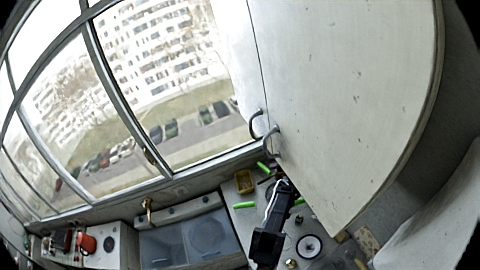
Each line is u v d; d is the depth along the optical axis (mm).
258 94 416
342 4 90
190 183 958
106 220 918
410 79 64
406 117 79
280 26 197
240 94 602
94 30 390
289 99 273
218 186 1058
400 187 276
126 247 798
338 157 195
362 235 468
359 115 136
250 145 1011
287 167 413
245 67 423
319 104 198
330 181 231
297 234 670
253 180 1002
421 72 52
